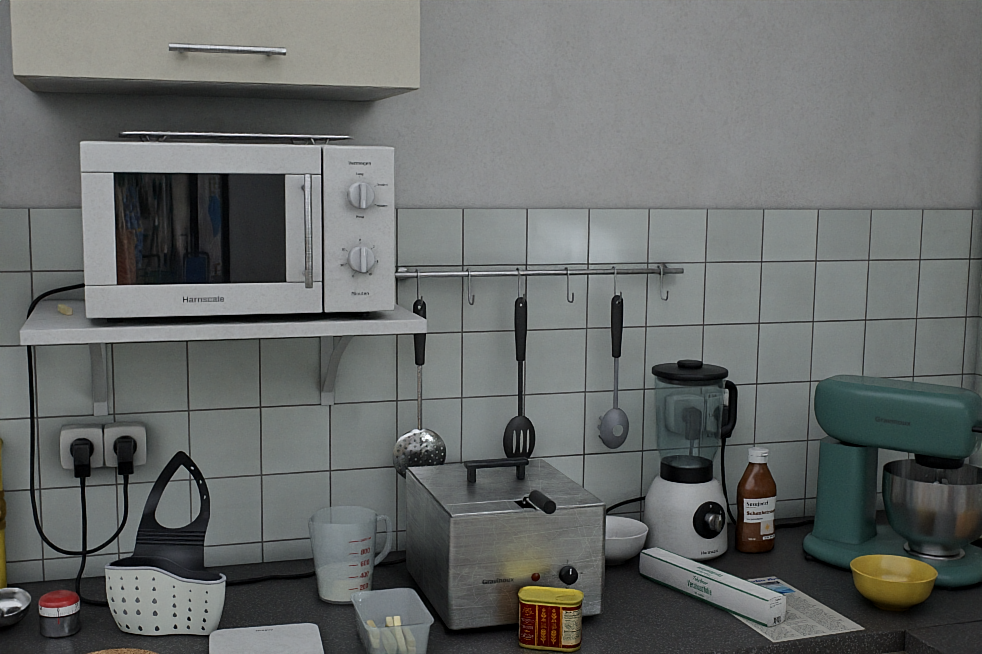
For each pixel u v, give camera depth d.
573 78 2.311
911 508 2.166
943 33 2.542
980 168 2.614
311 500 2.258
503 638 1.895
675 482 2.285
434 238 2.263
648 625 1.956
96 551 2.079
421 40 2.215
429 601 2.054
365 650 1.842
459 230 2.275
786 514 2.573
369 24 1.824
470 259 2.289
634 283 2.397
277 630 1.871
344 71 1.823
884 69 2.511
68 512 2.129
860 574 2.029
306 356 2.220
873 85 2.508
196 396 2.169
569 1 2.289
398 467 2.236
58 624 1.873
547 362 2.363
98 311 1.720
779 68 2.439
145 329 1.740
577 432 2.402
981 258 2.636
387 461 2.292
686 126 2.395
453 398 2.315
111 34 1.718
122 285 1.726
